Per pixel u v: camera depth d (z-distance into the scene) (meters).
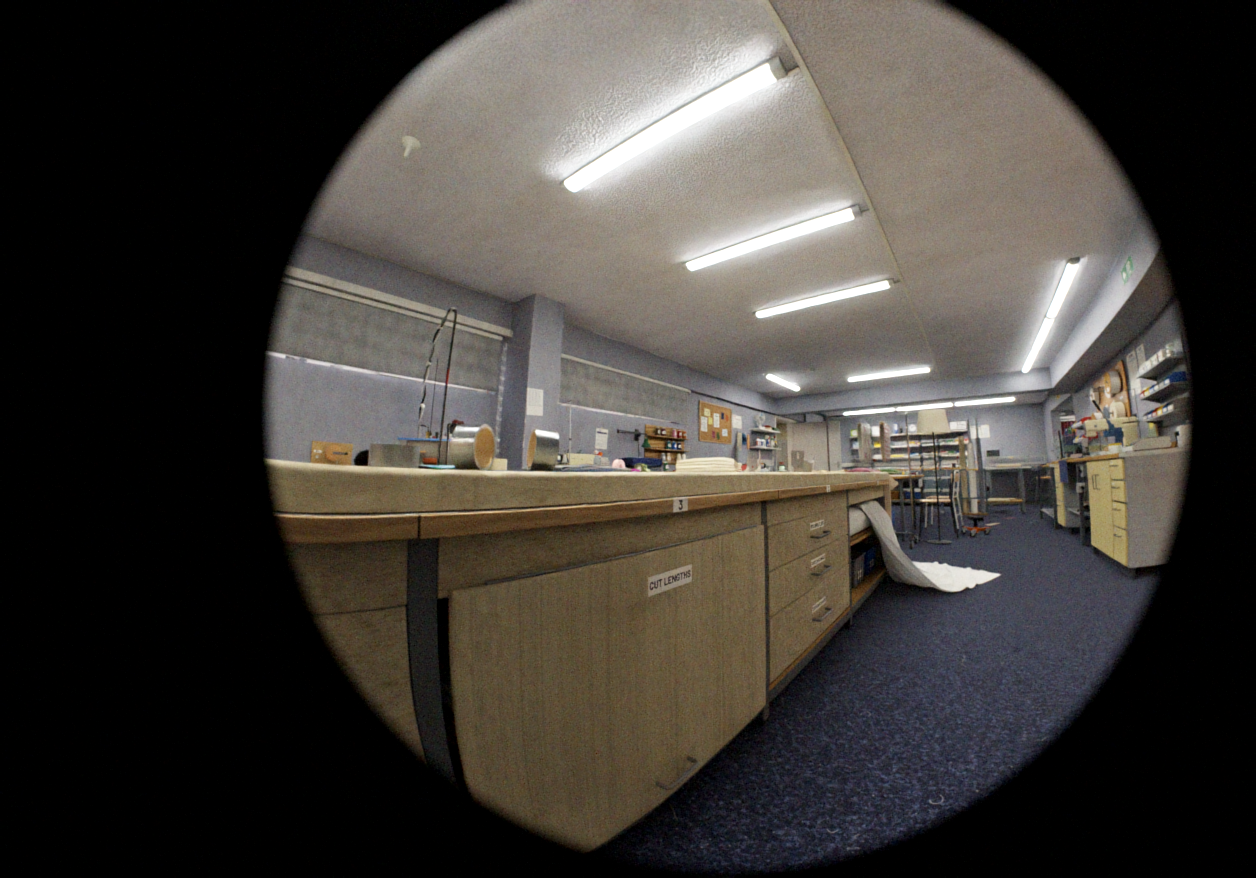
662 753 0.799
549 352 3.360
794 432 8.825
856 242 2.607
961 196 2.094
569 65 1.342
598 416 4.277
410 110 1.409
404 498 0.460
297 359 2.159
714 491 1.041
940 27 1.151
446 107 1.445
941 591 2.623
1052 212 2.147
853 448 10.776
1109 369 4.150
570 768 0.610
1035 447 8.698
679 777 0.788
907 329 4.219
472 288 3.122
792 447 8.840
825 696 1.391
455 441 0.737
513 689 0.555
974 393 6.176
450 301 2.981
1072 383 5.261
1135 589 2.082
